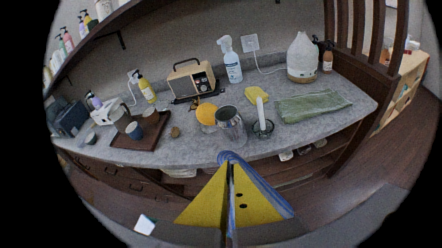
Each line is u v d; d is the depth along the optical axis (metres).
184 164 0.299
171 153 0.332
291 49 0.487
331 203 0.558
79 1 0.297
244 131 0.314
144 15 0.497
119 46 0.544
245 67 0.713
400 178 0.366
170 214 0.642
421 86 0.874
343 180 0.672
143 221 0.177
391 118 0.833
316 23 0.640
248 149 0.317
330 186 0.679
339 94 0.393
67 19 0.301
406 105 0.831
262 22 0.616
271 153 0.306
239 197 0.051
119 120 0.371
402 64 0.512
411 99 0.821
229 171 0.093
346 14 0.450
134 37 0.544
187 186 0.633
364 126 0.422
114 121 0.358
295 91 0.485
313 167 0.613
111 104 0.481
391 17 0.621
